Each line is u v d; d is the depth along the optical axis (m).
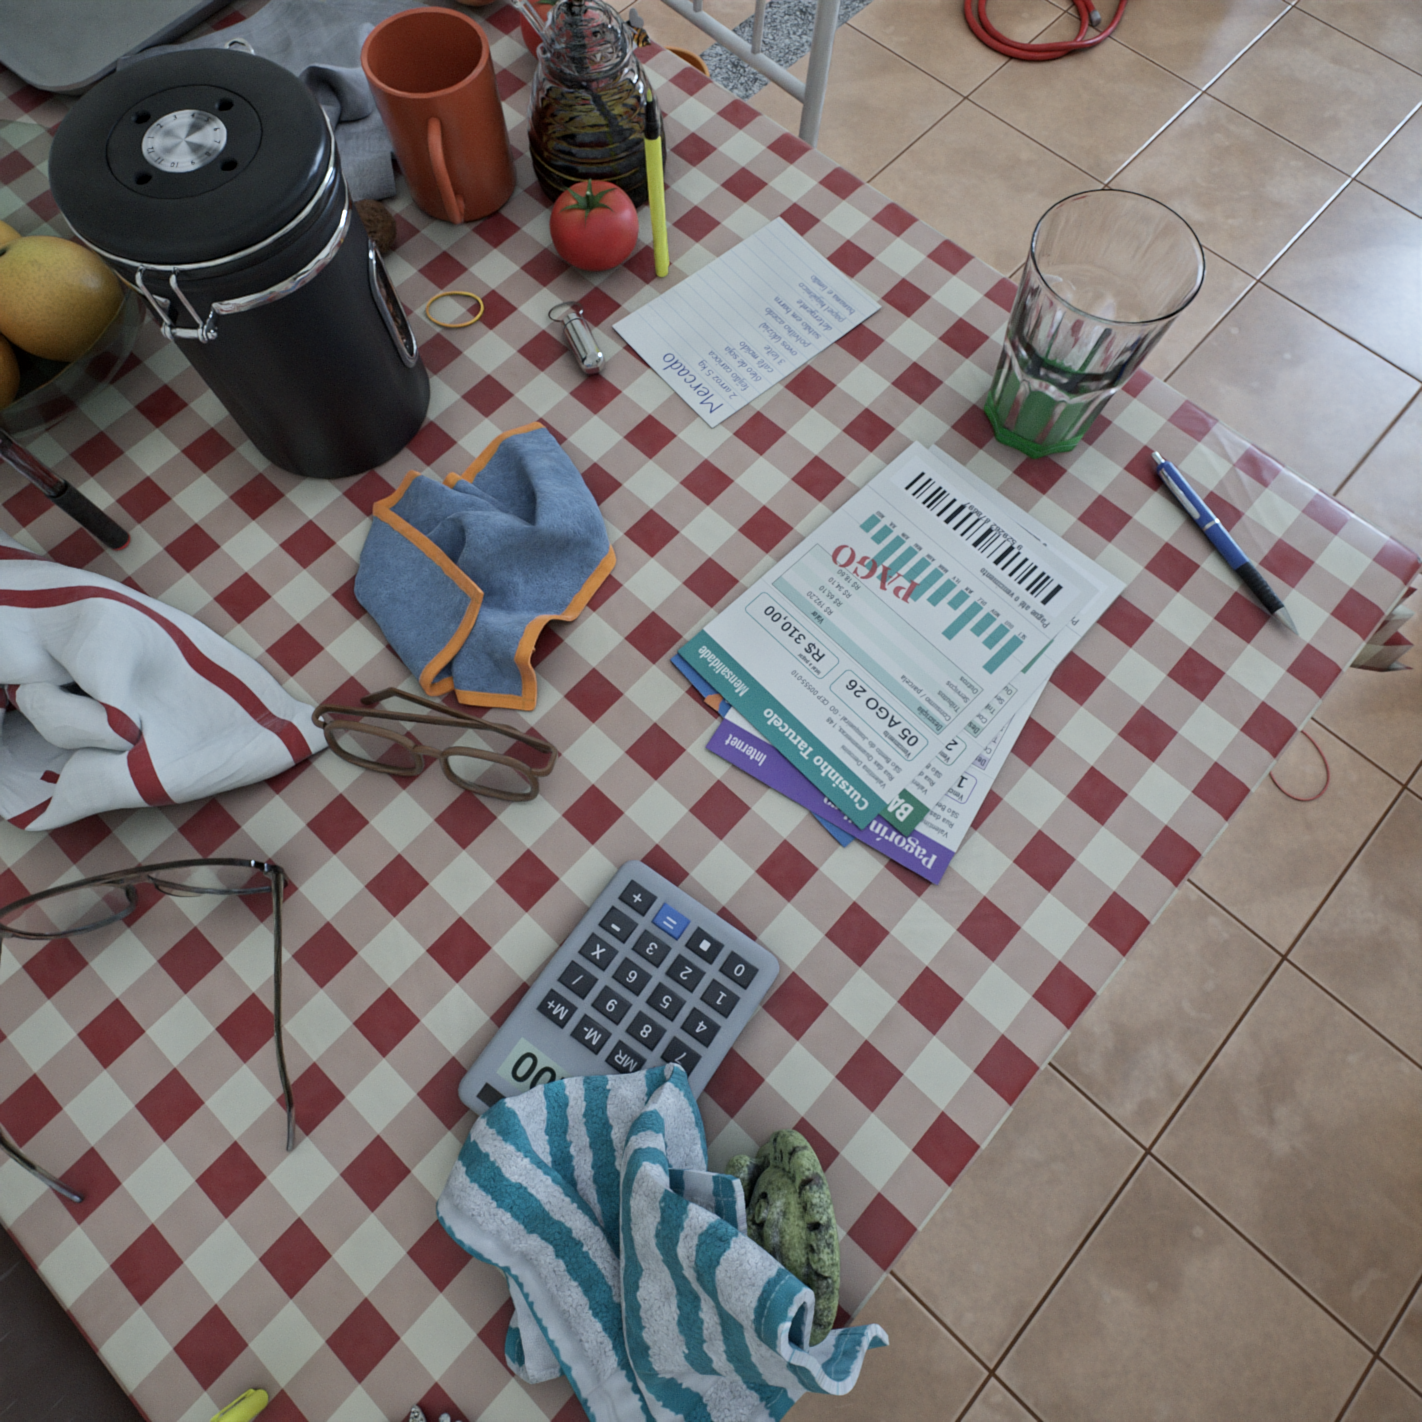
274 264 0.435
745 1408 0.414
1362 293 1.601
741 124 0.687
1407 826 1.294
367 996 0.484
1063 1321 1.098
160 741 0.494
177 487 0.584
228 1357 0.431
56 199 0.419
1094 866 0.507
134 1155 0.459
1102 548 0.571
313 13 0.706
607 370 0.614
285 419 0.528
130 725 0.484
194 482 0.585
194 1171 0.456
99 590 0.505
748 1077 0.471
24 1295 0.520
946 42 1.800
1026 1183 1.146
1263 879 1.270
